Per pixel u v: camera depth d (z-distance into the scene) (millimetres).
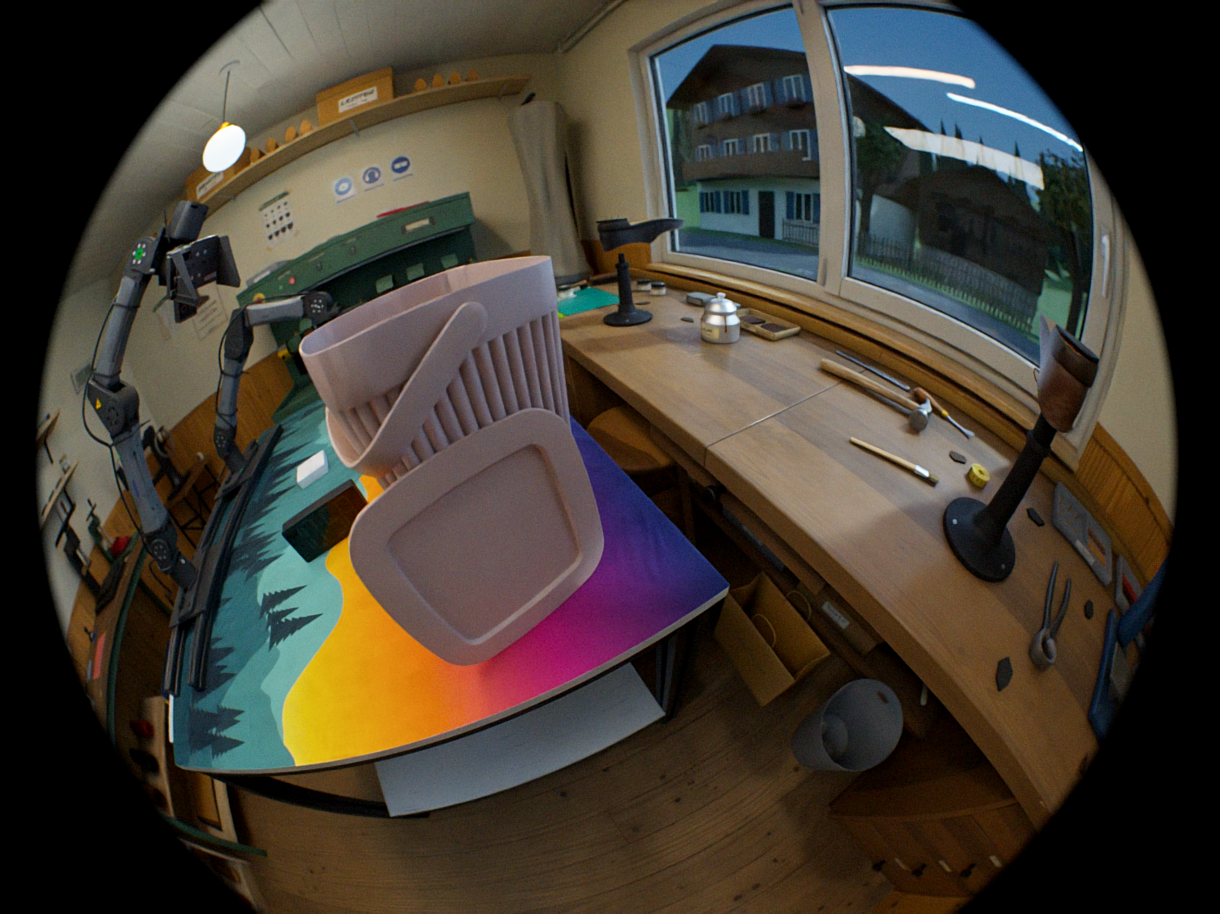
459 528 253
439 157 1306
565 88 1242
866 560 326
